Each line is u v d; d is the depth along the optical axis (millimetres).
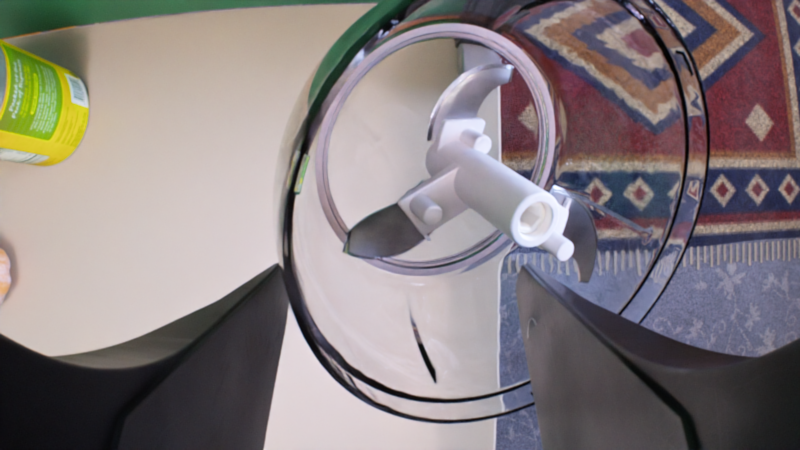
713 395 56
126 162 354
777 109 1081
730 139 1078
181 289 355
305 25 356
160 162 355
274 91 356
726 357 72
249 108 355
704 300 1083
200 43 355
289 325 356
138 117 354
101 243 354
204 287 355
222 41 355
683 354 78
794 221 1081
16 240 353
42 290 353
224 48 355
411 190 164
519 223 143
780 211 1081
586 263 182
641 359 77
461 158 166
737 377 52
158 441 70
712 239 1081
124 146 354
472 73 175
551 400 120
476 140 170
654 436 69
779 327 1086
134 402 66
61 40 353
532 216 147
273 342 135
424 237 174
